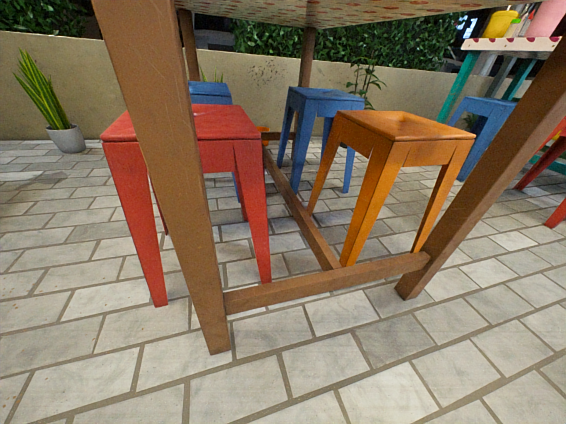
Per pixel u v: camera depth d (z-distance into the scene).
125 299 0.604
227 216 0.937
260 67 1.526
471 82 2.102
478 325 0.627
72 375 0.461
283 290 0.448
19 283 0.617
